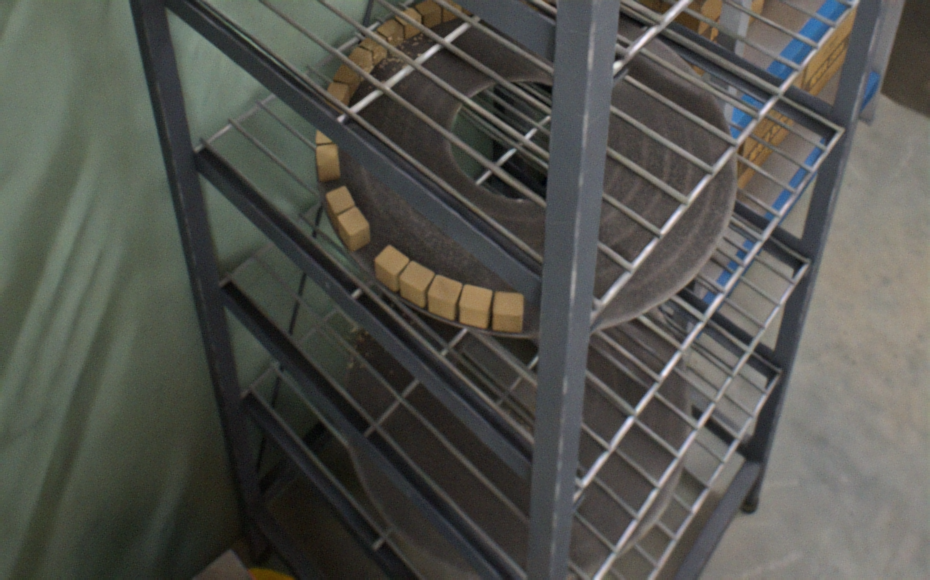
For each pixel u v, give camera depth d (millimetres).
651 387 961
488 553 1067
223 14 1033
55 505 1284
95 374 1260
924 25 2793
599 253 1078
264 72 956
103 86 1117
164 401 1385
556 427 766
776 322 2006
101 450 1317
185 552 1548
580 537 1291
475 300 998
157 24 1073
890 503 1717
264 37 1295
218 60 1244
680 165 1184
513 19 655
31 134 1063
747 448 1640
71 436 1264
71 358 1219
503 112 1762
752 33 1767
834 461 1776
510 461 901
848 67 1216
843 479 1750
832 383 1899
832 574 1623
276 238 1096
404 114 1248
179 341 1367
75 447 1277
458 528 1087
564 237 662
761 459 1621
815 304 2042
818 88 2313
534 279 757
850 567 1632
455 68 1320
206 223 1242
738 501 1569
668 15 669
